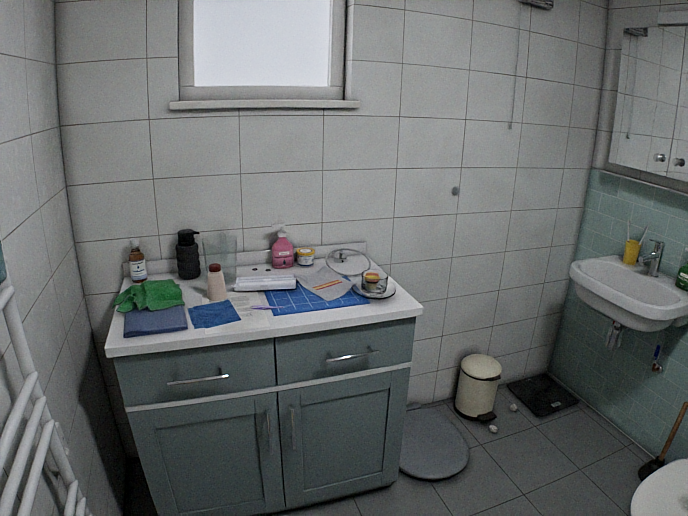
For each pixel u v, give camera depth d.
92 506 1.131
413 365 2.098
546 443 1.928
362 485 1.586
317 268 1.630
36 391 0.741
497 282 2.104
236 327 1.204
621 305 1.522
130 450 1.739
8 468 0.679
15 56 0.861
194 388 1.210
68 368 1.179
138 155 1.385
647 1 1.592
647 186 1.767
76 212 1.370
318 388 1.356
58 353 1.109
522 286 2.174
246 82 1.522
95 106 1.283
